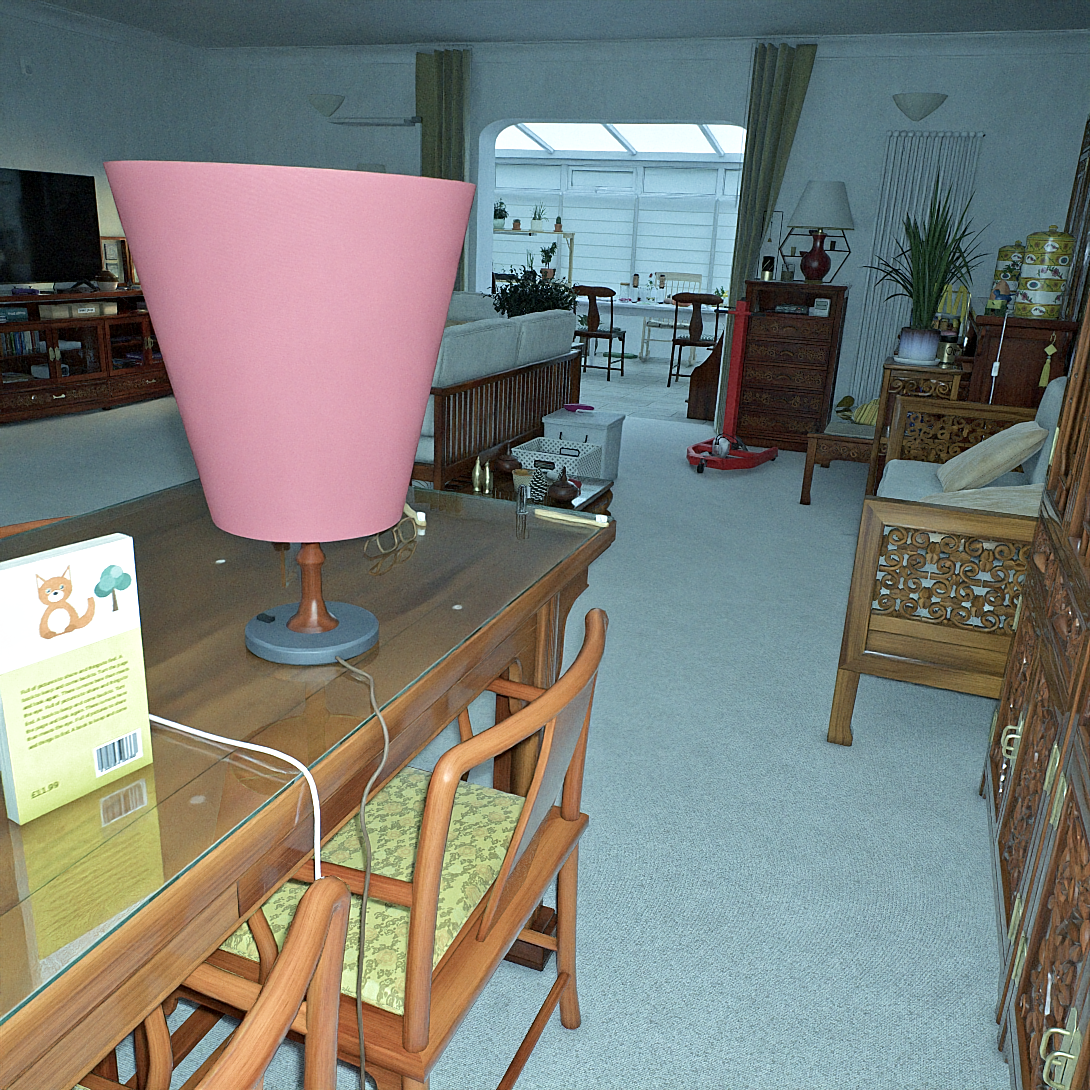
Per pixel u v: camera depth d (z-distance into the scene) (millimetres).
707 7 5547
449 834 1474
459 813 1527
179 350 1026
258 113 7854
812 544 4582
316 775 978
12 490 4823
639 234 11160
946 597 2554
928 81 6107
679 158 10724
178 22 6750
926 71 6096
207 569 1514
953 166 6186
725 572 4138
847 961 1926
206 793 928
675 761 2628
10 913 759
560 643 1803
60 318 6397
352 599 1422
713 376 7460
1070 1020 1270
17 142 6415
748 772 2591
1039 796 1721
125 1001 822
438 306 1083
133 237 998
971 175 6084
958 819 2425
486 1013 1755
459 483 4992
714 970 1885
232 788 938
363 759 1066
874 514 2544
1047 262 4228
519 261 11780
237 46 7586
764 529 4783
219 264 949
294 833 1032
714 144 10118
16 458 5434
